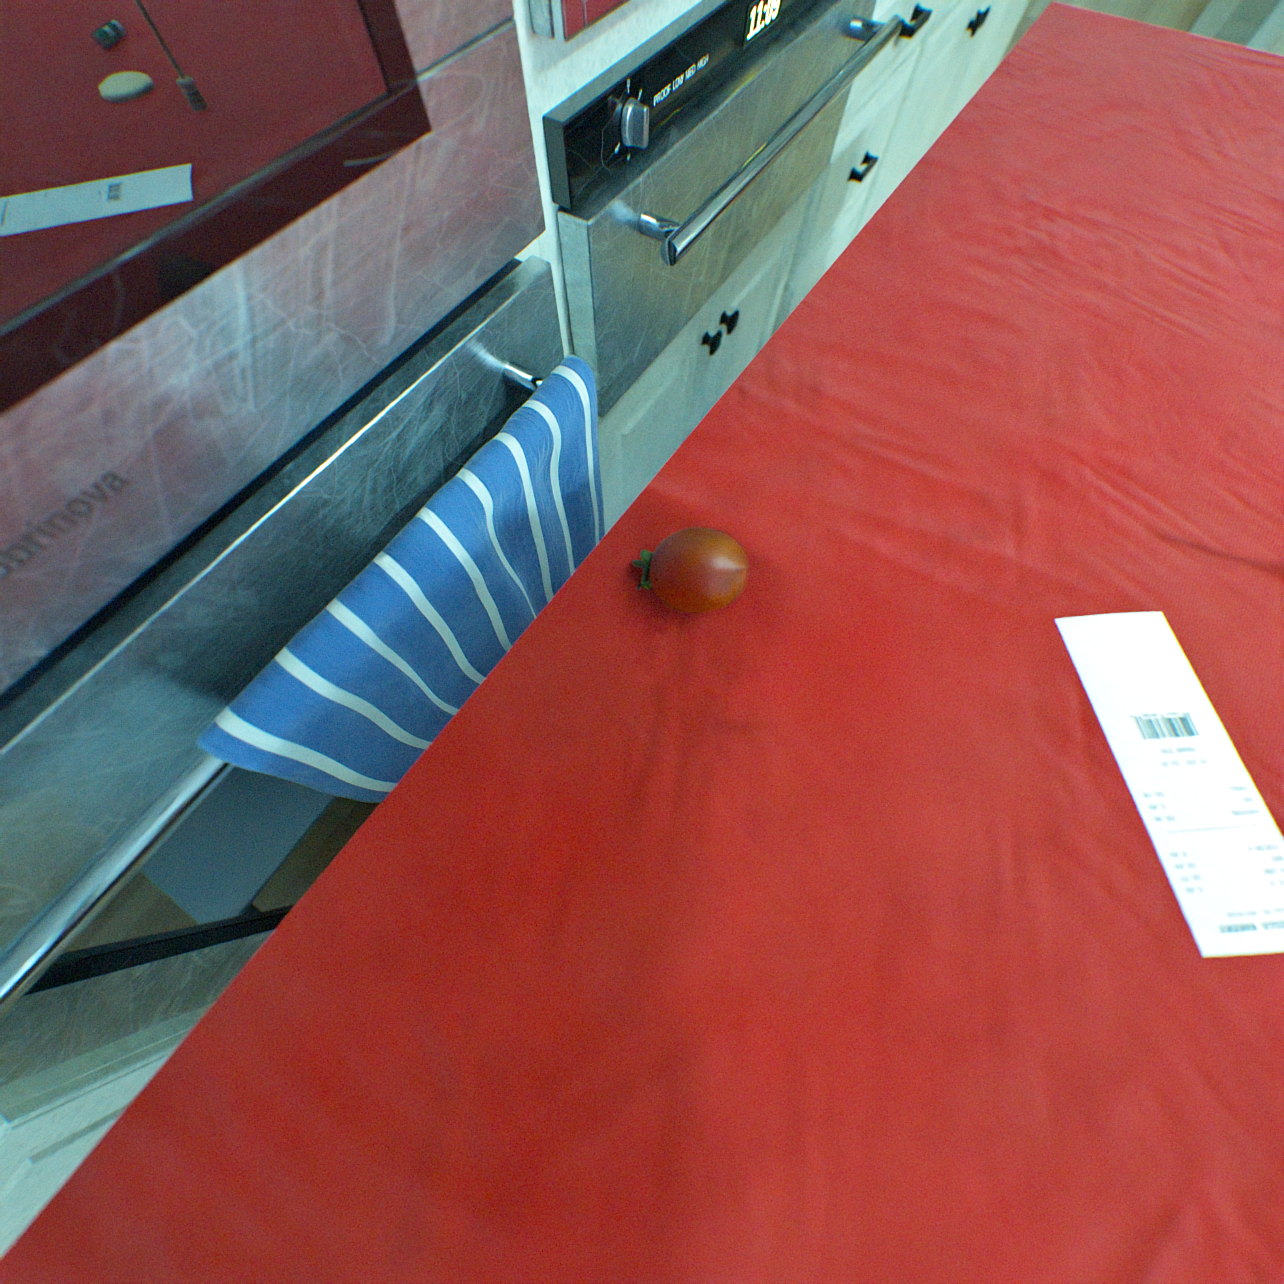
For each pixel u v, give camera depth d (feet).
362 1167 0.759
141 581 0.950
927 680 1.056
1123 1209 0.739
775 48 1.785
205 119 1.023
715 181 1.836
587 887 0.906
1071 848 0.929
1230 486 1.250
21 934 0.828
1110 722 1.016
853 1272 0.714
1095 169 1.799
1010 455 1.291
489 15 0.868
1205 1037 0.818
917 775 0.981
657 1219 0.736
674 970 0.856
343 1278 0.713
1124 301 1.521
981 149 1.853
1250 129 1.900
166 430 0.779
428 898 0.900
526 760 0.994
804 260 3.526
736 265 2.385
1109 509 1.224
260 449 0.915
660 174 1.543
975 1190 0.747
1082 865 0.918
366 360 1.002
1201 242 1.632
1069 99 1.992
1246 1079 0.797
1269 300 1.521
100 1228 0.734
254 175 0.715
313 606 1.211
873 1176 0.754
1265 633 1.095
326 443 1.064
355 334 0.956
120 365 0.696
